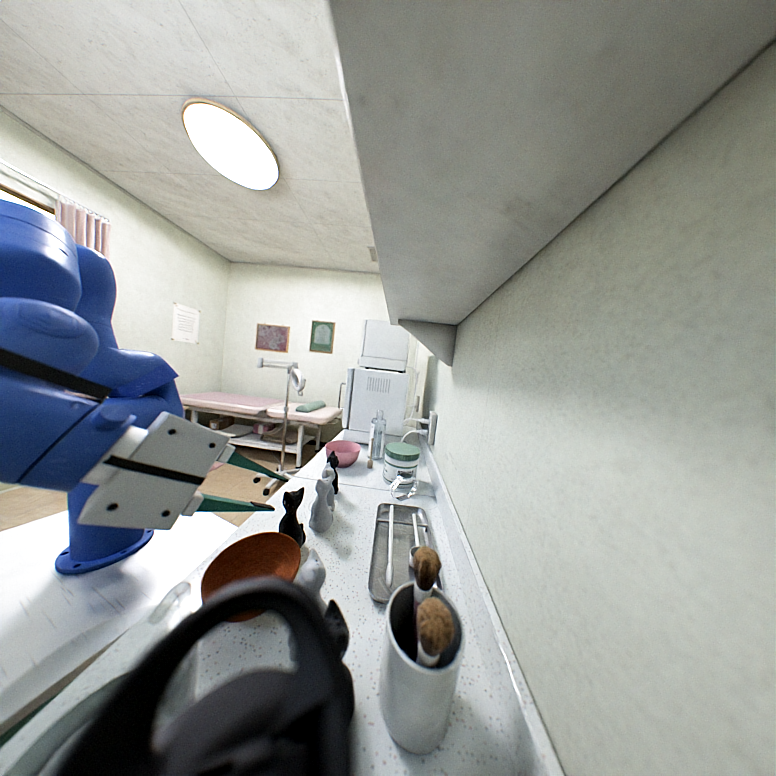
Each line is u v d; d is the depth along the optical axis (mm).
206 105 1022
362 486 609
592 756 126
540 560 195
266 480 1920
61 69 948
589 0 85
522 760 161
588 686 135
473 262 297
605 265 165
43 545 379
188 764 53
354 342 2847
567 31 93
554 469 195
